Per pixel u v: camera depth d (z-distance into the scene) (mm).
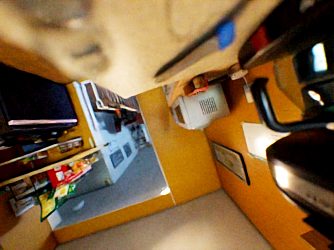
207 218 886
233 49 129
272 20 80
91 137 1068
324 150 95
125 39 63
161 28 63
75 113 1051
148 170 2300
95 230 1109
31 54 616
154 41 73
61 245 1073
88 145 1070
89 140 1064
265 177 483
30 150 814
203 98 546
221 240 703
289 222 423
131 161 3382
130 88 144
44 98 777
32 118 660
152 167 2390
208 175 1142
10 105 572
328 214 87
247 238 665
